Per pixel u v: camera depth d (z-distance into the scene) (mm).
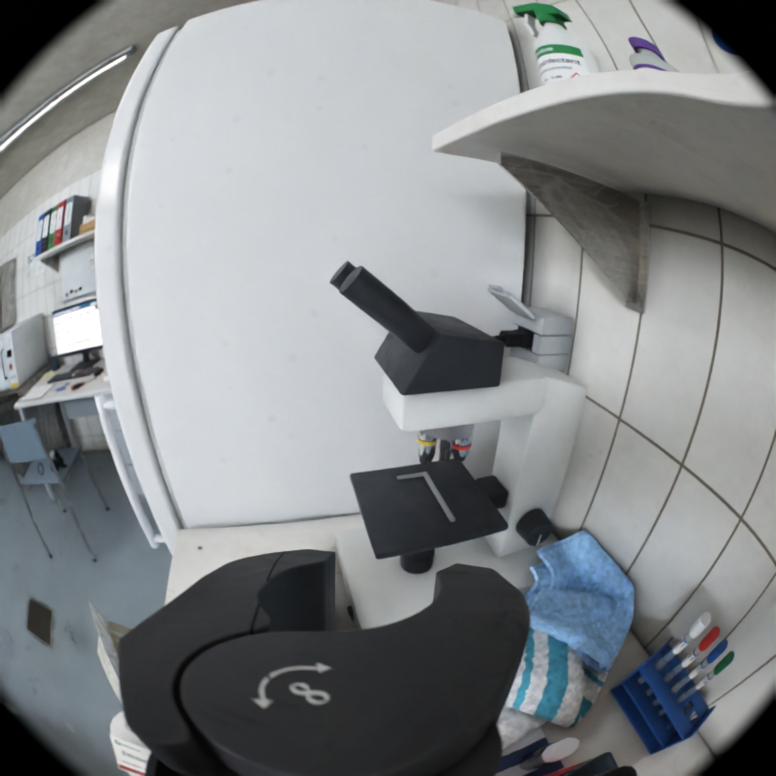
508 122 198
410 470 461
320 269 464
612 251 322
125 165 320
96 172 1424
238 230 414
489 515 381
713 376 257
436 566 447
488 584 96
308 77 338
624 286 344
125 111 262
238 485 559
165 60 231
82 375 1628
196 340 455
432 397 319
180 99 295
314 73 337
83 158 1292
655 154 156
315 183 414
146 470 504
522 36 335
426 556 434
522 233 510
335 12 272
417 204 458
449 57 357
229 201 394
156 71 245
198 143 343
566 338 489
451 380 300
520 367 366
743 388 214
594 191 289
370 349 527
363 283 257
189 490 539
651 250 316
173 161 343
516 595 84
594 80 100
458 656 54
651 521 349
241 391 501
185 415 491
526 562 443
